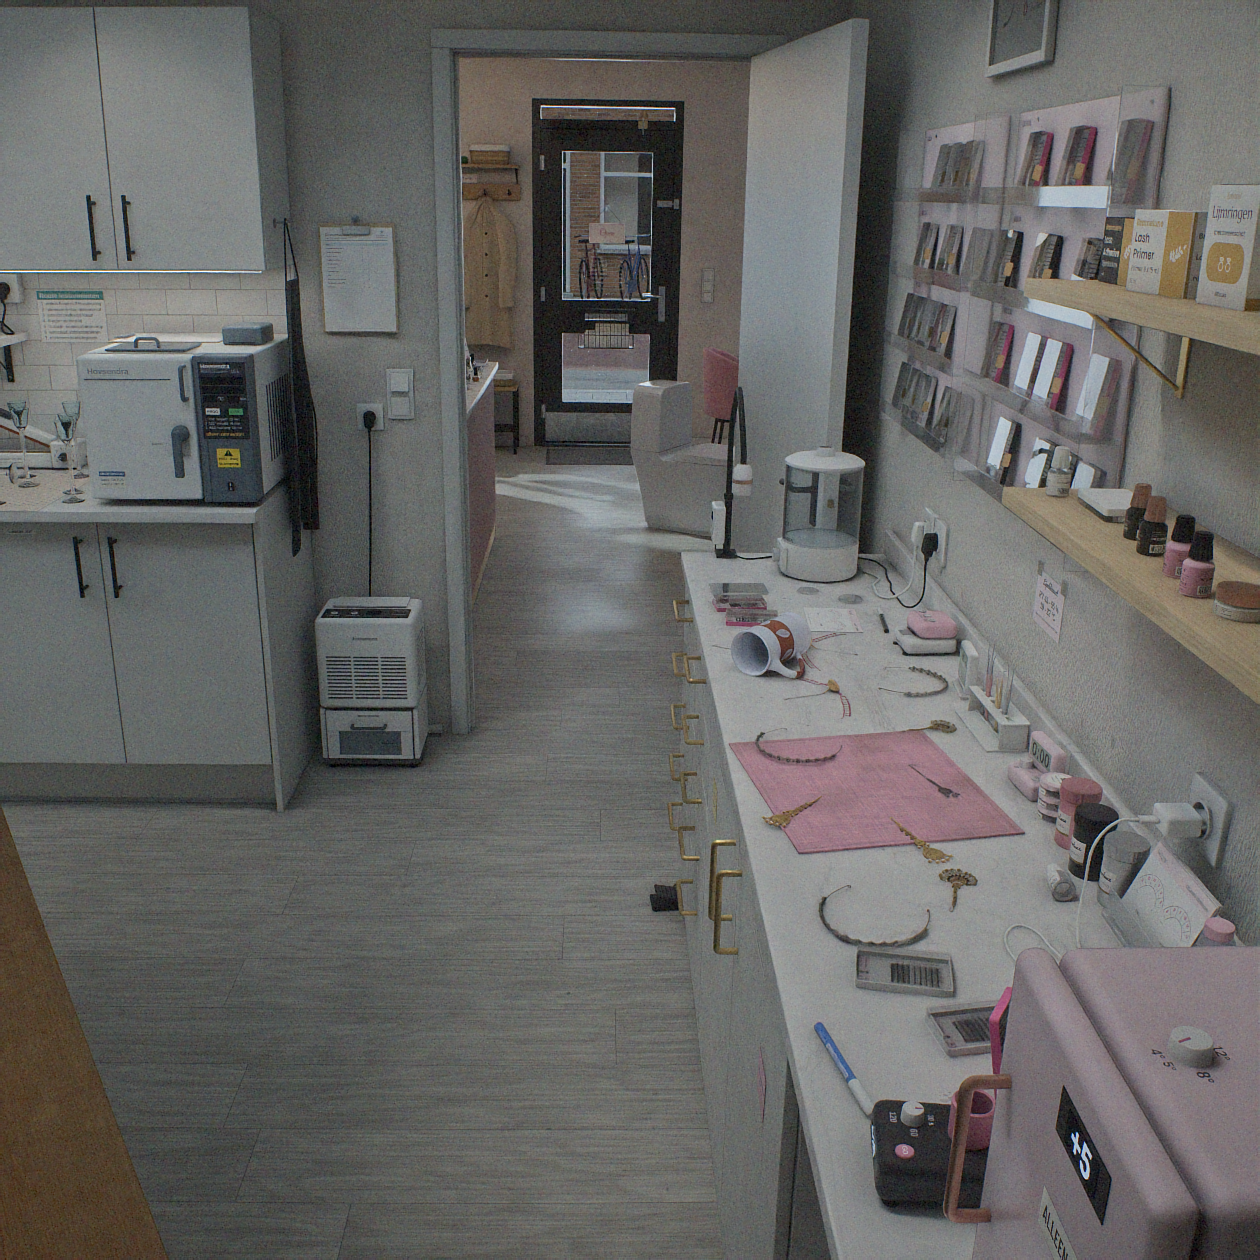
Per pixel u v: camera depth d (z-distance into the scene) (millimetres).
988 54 2192
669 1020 2752
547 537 6577
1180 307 1149
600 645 5027
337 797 3735
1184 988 814
